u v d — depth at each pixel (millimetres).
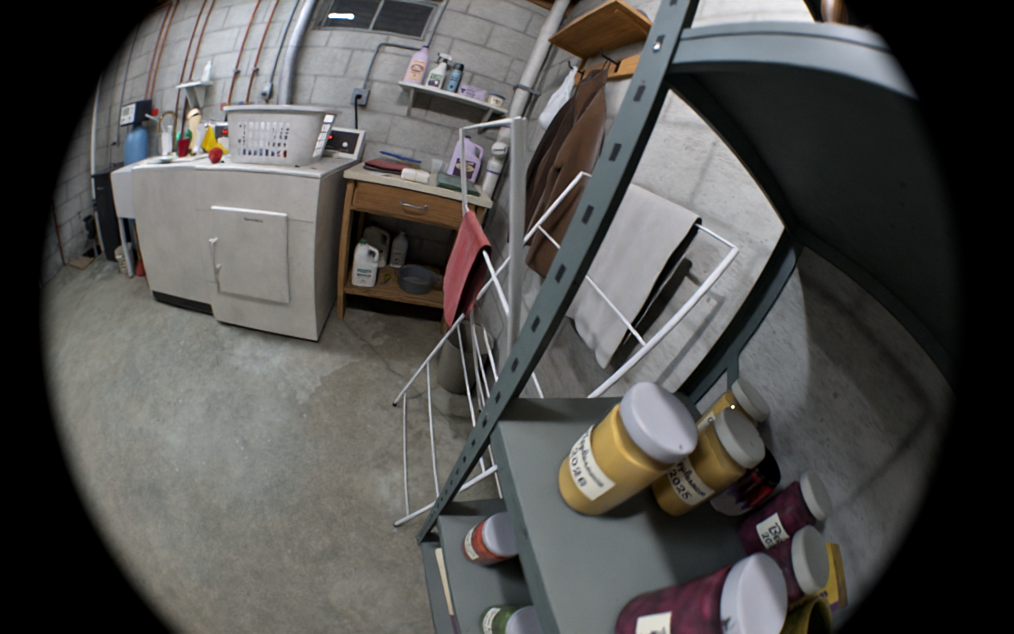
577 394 775
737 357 360
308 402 1036
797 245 268
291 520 604
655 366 541
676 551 181
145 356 609
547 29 1124
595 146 779
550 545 178
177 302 923
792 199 206
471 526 480
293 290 1111
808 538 80
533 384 1021
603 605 132
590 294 671
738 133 167
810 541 77
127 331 578
